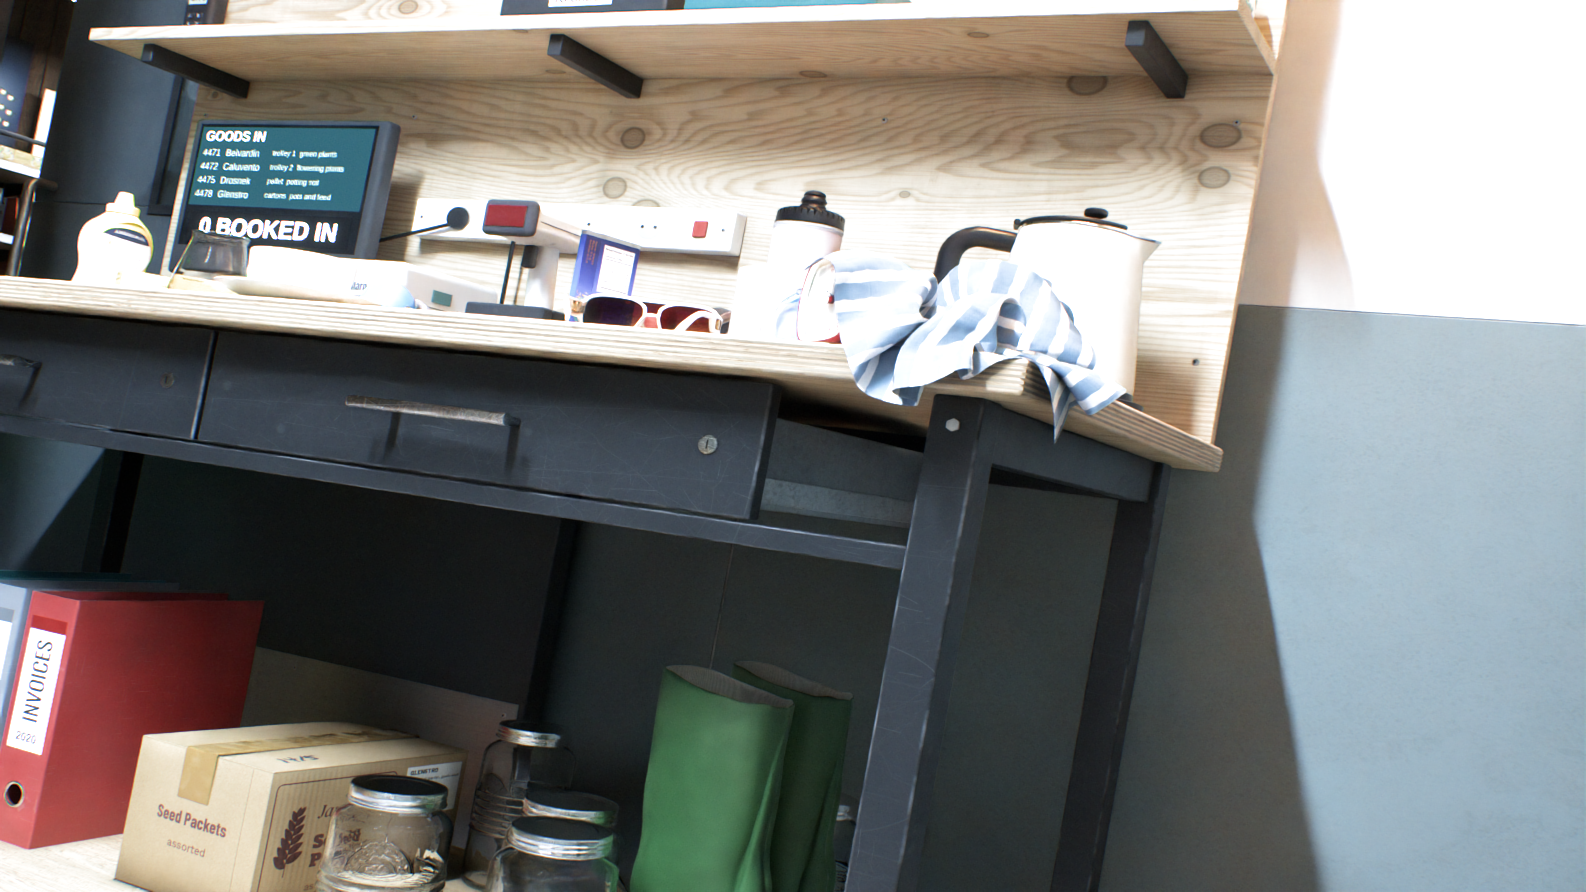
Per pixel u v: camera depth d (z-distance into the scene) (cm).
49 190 261.8
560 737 179.6
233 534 233.1
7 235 658.7
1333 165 173.7
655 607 206.5
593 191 201.7
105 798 178.1
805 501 128.4
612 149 201.2
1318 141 174.8
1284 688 169.3
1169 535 177.0
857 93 185.9
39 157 673.5
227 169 217.0
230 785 156.5
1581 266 161.1
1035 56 168.3
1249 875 168.6
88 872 164.3
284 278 141.8
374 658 218.0
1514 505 161.2
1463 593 162.4
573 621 212.1
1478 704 160.5
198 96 237.5
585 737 209.0
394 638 216.8
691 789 137.0
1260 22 165.0
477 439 130.8
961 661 186.4
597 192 201.4
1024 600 183.8
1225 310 162.9
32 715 171.8
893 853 109.1
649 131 198.9
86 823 176.2
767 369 113.9
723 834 136.0
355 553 221.9
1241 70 163.5
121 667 177.4
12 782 171.7
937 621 109.7
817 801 148.2
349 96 223.3
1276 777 168.6
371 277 185.4
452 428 132.2
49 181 259.6
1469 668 161.3
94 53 260.8
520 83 209.4
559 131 205.4
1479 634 161.3
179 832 158.9
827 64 182.2
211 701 190.7
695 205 194.4
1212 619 173.7
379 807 136.2
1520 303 163.3
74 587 189.5
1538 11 166.0
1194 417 163.0
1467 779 160.1
